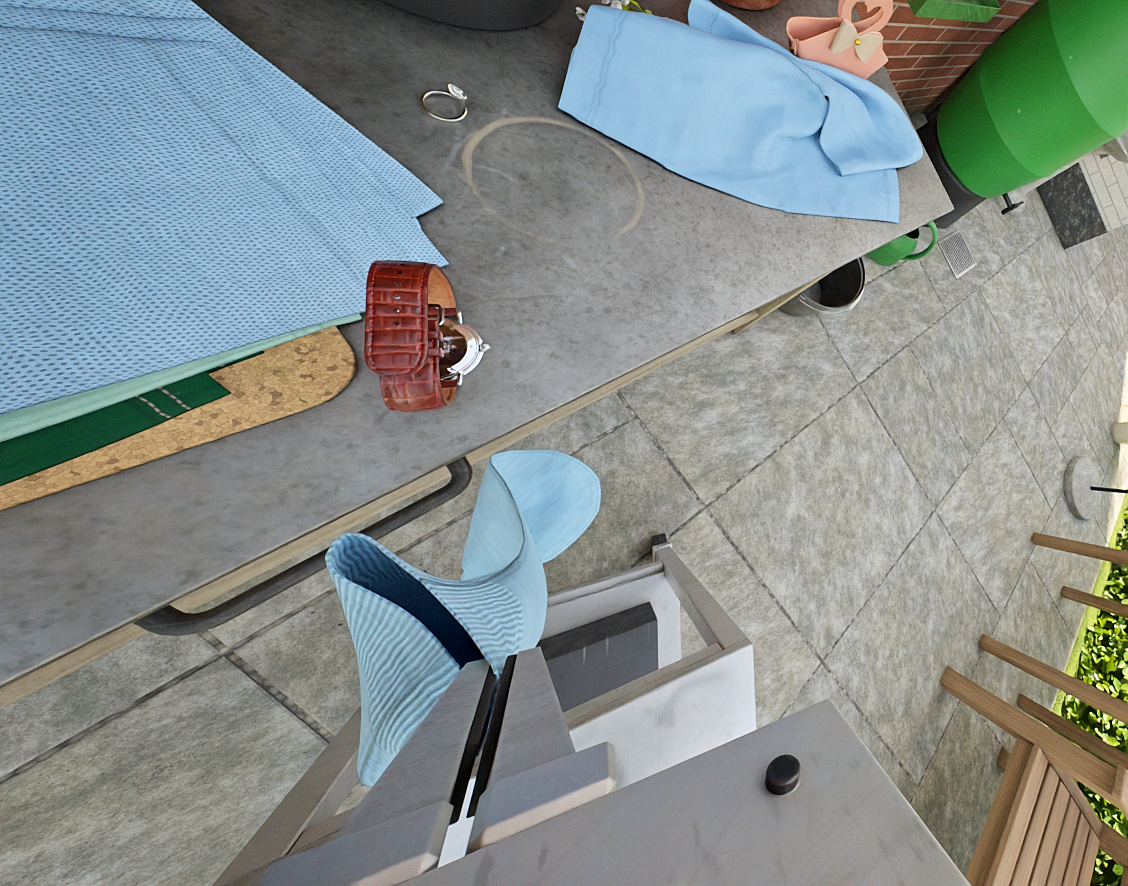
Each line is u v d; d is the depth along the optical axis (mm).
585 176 293
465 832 317
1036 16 1141
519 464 241
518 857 55
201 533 176
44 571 154
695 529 1017
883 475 1418
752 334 1207
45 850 501
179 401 174
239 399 185
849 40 394
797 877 56
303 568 223
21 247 149
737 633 498
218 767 579
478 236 250
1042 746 1100
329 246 203
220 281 177
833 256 424
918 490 1508
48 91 161
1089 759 1028
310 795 325
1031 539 1886
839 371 1381
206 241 177
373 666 108
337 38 228
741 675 460
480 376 240
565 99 288
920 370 1630
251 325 184
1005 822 1010
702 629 548
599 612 714
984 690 1304
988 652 1537
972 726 1465
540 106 284
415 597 138
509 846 56
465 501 778
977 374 1862
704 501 1042
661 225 320
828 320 1391
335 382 203
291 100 210
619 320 290
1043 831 1051
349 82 228
